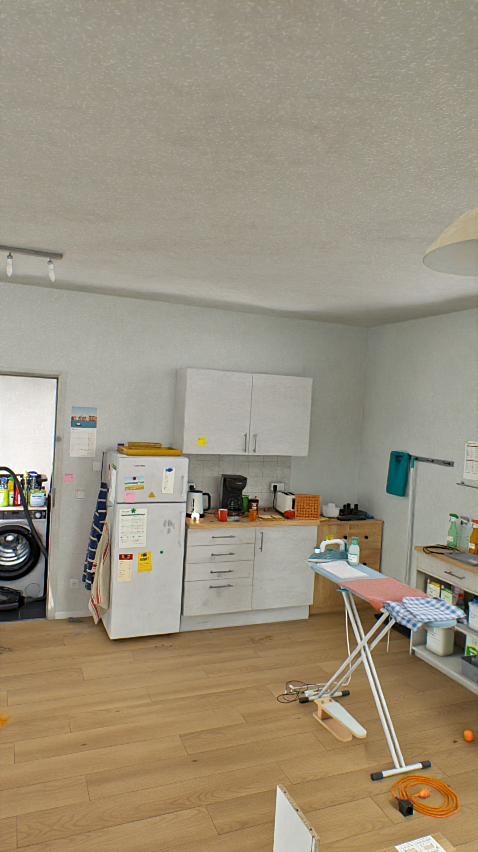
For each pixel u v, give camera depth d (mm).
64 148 1990
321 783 2850
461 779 2944
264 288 4152
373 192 2230
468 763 3084
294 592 4948
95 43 1390
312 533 4987
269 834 2491
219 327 5173
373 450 5619
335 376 5666
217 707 3510
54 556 4711
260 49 1378
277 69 1455
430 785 2876
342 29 1289
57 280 4284
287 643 4524
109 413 4837
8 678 3722
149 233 2946
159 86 1564
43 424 5765
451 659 4222
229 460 5270
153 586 4417
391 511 5320
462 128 1699
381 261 3235
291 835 1565
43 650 4157
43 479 5359
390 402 5399
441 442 4744
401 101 1571
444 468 4700
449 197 2238
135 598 4368
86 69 1503
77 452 4749
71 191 2405
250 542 4762
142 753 3011
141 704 3495
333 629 4868
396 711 3582
